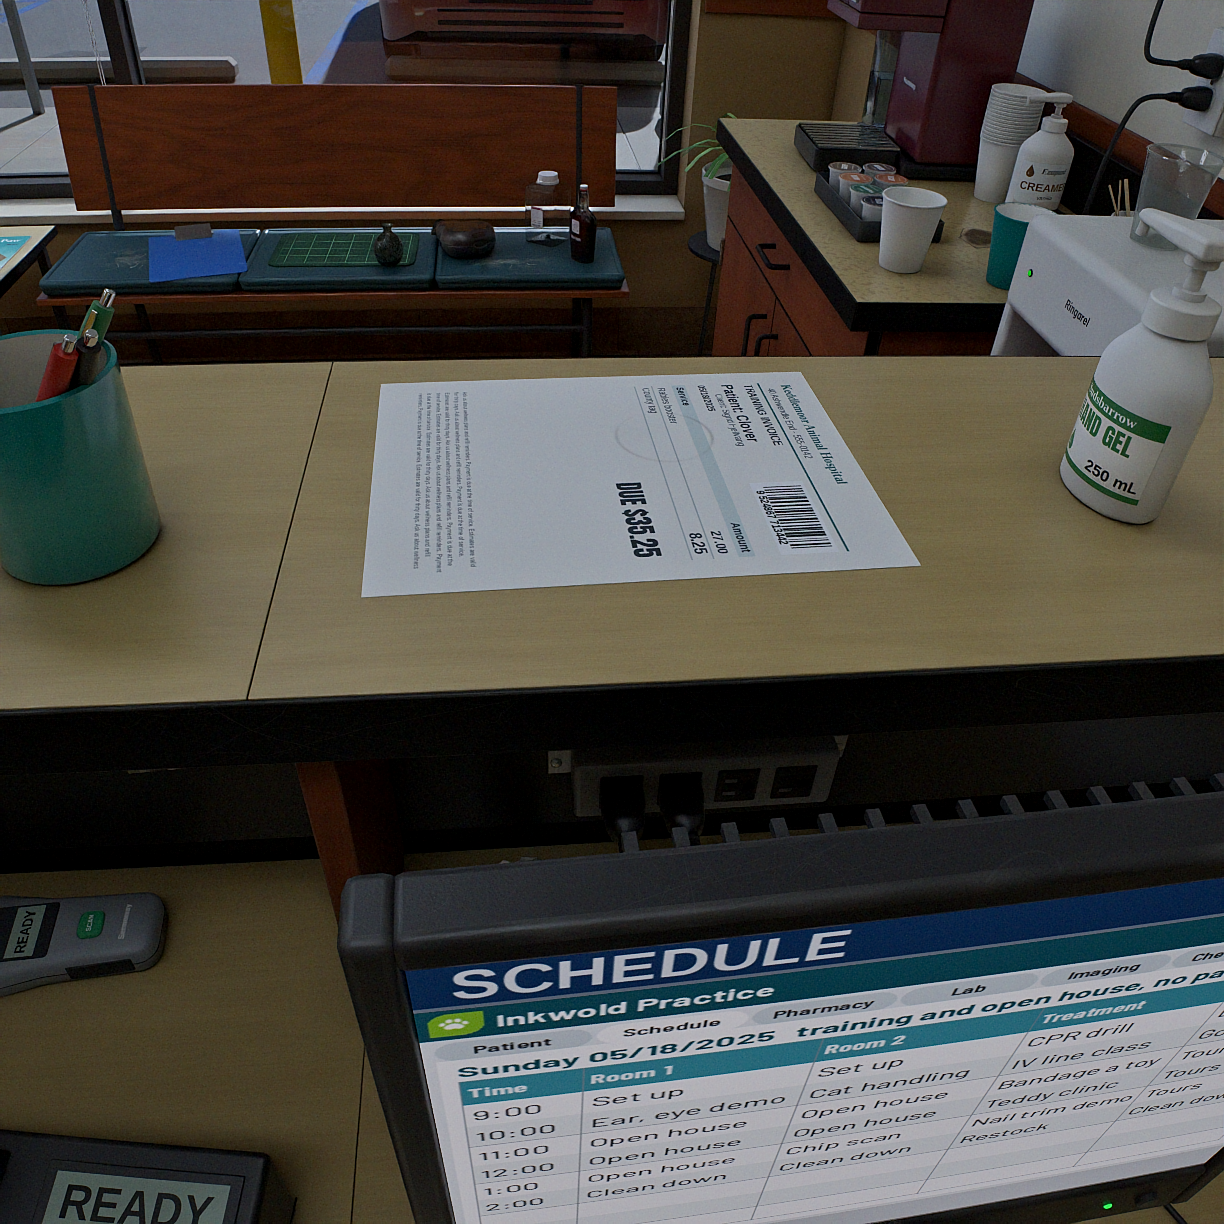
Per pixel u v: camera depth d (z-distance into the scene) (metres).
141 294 2.306
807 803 0.723
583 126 2.542
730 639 0.447
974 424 0.613
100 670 0.415
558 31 5.584
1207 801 0.254
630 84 6.073
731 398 0.625
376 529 0.501
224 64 5.737
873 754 0.694
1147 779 0.751
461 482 0.538
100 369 0.457
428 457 0.556
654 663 0.433
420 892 0.224
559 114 2.521
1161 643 0.456
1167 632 0.463
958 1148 0.360
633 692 0.423
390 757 0.434
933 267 1.298
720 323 2.081
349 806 0.488
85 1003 0.616
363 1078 0.589
